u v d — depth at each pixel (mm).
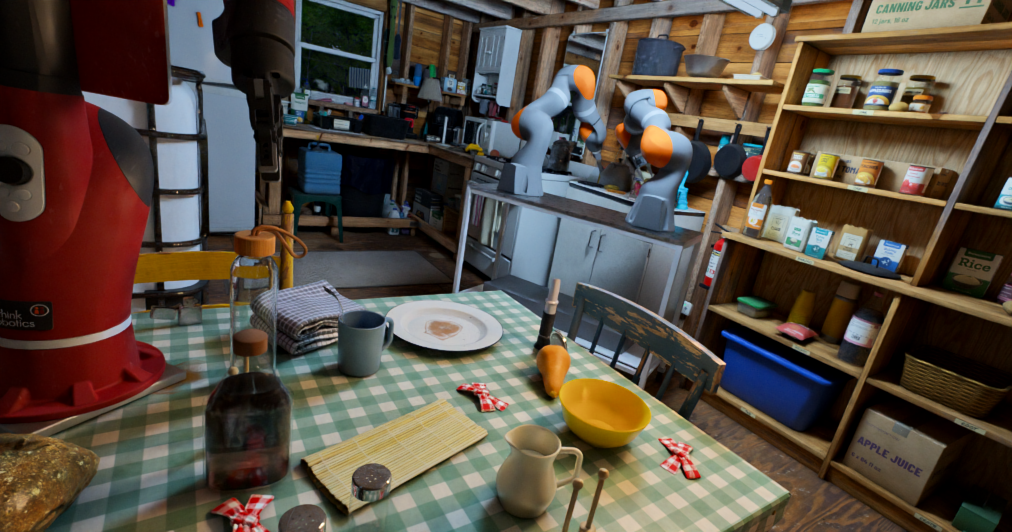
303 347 879
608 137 3759
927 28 1816
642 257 2768
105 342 657
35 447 502
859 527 1814
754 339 2394
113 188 634
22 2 530
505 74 4447
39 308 598
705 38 2900
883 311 2186
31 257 586
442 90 4963
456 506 605
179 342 849
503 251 3505
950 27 1766
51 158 575
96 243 621
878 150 2187
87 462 525
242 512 527
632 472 727
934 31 1800
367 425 725
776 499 724
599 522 621
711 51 2966
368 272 3497
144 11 583
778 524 1750
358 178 4239
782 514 749
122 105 1705
